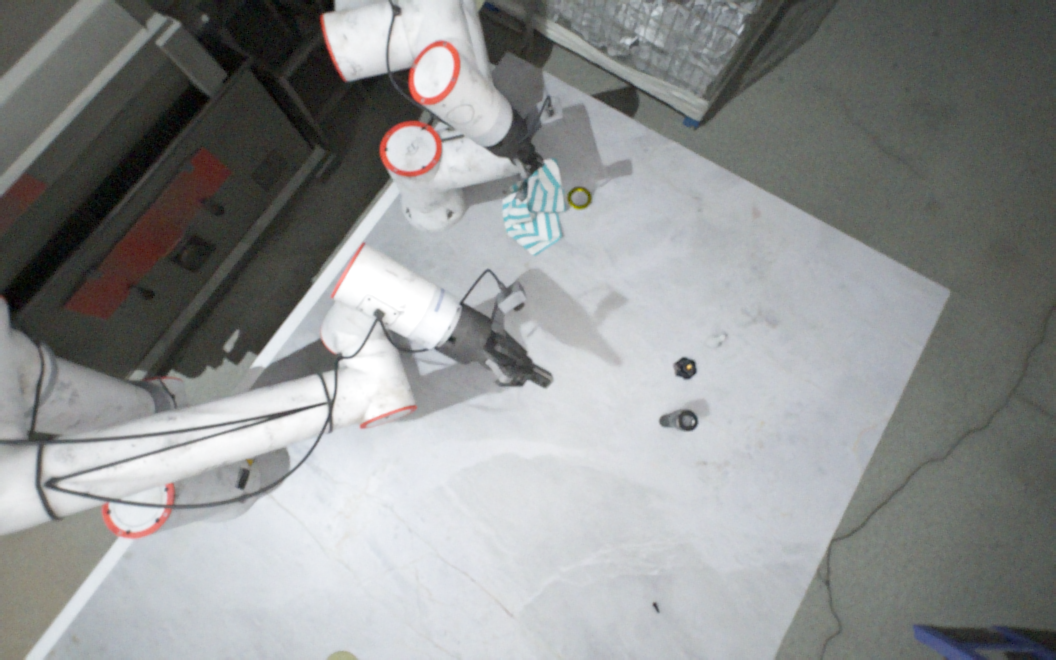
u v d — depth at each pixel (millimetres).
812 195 1999
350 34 575
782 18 2195
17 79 897
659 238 1019
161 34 996
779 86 2117
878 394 938
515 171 896
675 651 847
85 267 1394
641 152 1065
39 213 984
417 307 536
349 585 882
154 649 866
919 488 1738
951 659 1502
